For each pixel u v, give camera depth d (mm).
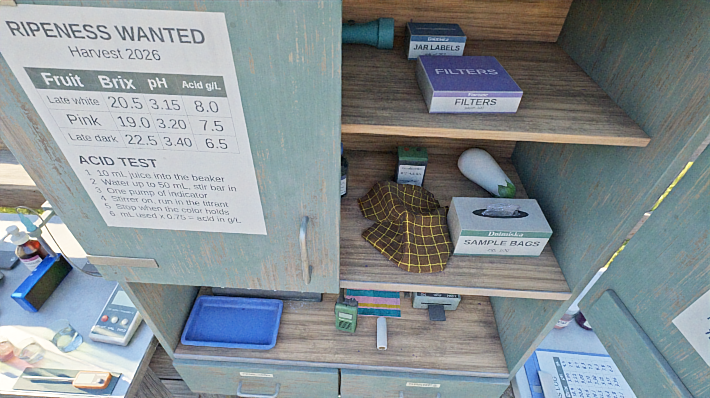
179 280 670
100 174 503
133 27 368
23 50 389
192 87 409
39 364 884
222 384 1010
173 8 354
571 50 714
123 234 589
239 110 425
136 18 362
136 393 912
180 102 422
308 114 425
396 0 734
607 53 607
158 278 669
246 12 353
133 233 586
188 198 526
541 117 540
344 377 937
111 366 885
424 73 565
